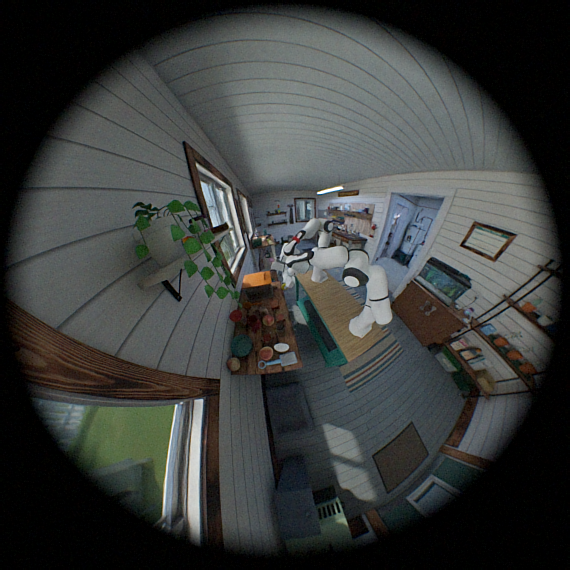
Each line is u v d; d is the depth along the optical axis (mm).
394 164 490
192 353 252
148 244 117
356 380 693
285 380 856
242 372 431
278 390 695
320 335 1115
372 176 1052
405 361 610
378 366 721
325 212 3312
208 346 355
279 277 2459
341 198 2249
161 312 186
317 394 683
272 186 2373
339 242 3120
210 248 551
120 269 80
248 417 322
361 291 1775
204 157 336
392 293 1542
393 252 2586
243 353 520
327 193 2741
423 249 748
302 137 475
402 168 481
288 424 441
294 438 344
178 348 204
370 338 555
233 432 175
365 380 657
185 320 278
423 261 789
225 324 575
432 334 505
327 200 2914
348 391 628
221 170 631
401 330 941
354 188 1661
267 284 786
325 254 448
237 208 1235
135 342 86
